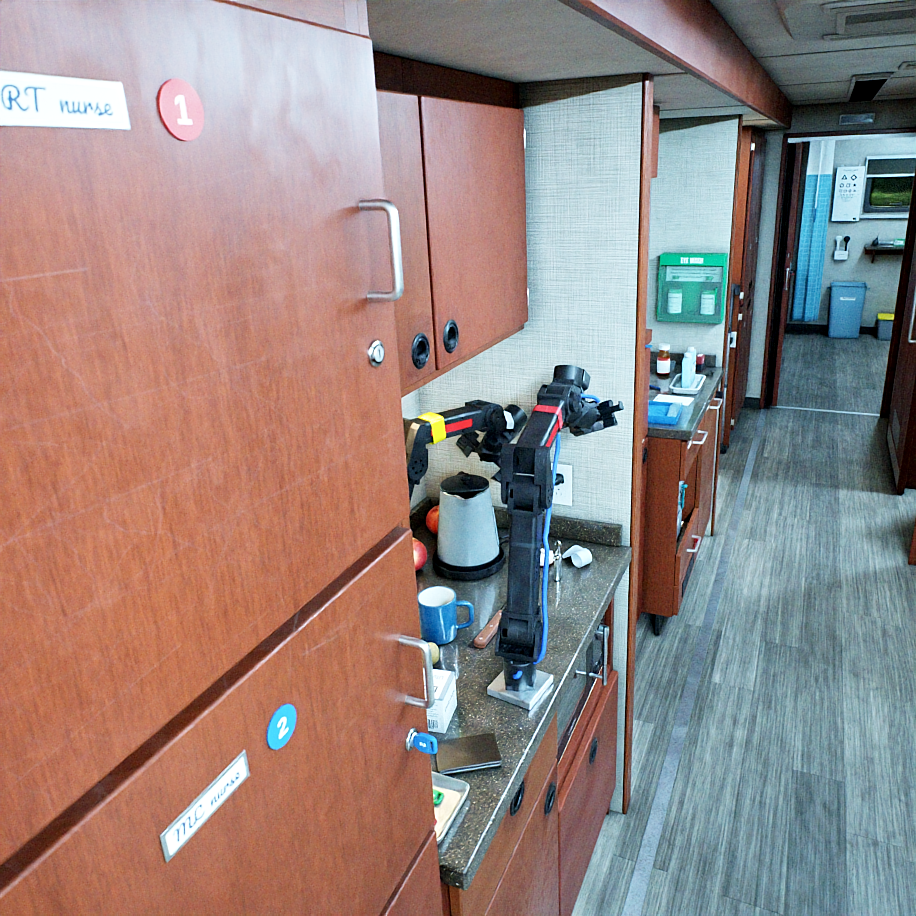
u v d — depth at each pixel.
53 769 0.454
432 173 1.304
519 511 1.346
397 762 0.875
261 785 0.643
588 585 1.759
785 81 3.445
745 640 3.018
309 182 0.621
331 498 0.696
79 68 0.424
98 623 0.473
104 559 0.472
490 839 1.136
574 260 1.750
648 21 1.124
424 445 1.546
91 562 0.464
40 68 0.403
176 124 0.488
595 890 2.005
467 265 1.470
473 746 1.264
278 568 0.634
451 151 1.361
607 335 1.777
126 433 0.478
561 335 1.823
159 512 0.509
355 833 0.801
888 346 7.492
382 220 0.729
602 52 1.254
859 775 2.343
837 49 2.451
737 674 2.821
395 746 0.866
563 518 1.968
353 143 0.673
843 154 7.573
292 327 0.620
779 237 5.377
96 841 0.488
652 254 3.517
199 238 0.518
